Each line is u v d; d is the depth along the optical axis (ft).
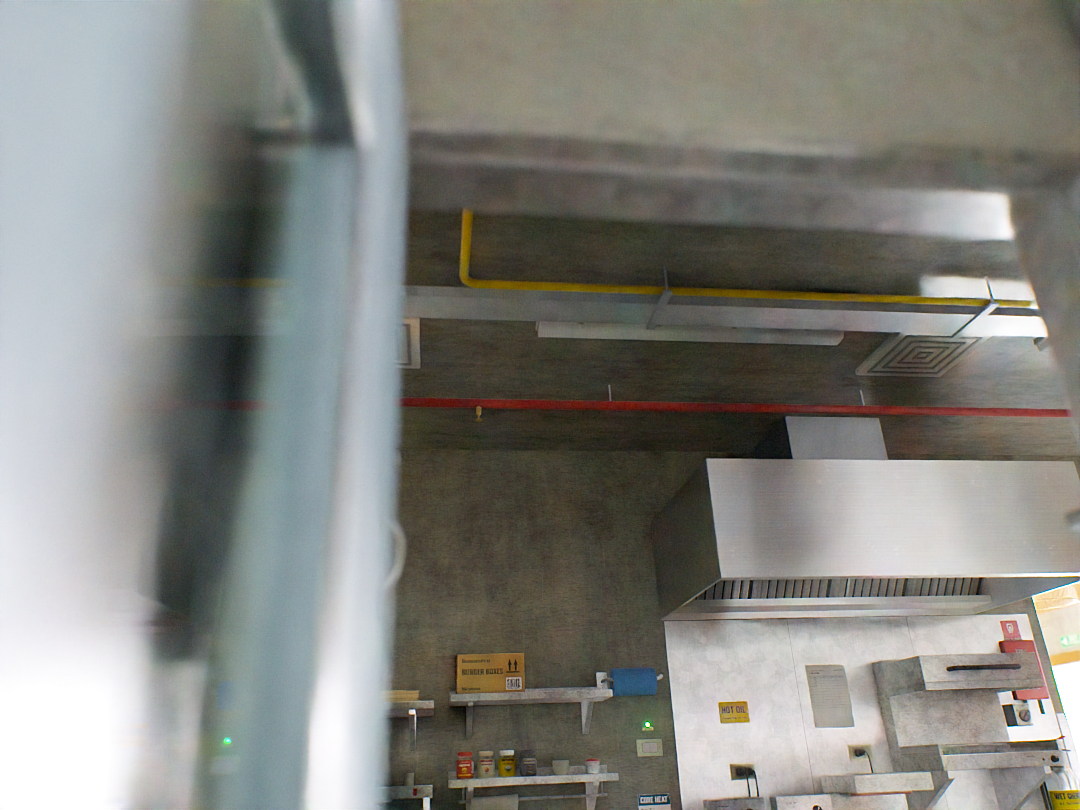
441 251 8.765
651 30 3.807
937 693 12.998
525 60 3.622
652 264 9.154
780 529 10.862
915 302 9.486
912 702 12.886
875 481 11.346
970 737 12.773
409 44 3.573
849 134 3.689
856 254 9.137
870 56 3.928
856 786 11.208
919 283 9.749
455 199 3.781
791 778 12.522
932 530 11.144
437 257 8.863
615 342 10.781
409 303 9.017
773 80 3.772
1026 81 3.998
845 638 13.556
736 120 3.635
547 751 12.241
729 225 8.552
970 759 11.565
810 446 13.122
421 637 12.695
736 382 12.056
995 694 13.113
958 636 13.824
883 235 8.827
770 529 10.843
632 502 14.084
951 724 12.820
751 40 3.867
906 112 3.797
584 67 3.651
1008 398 13.009
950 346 11.064
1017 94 3.950
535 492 13.933
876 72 3.886
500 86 3.538
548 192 3.763
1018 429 14.270
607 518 13.904
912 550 10.981
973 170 3.743
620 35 3.766
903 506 11.240
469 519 13.585
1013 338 11.138
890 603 13.294
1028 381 12.445
